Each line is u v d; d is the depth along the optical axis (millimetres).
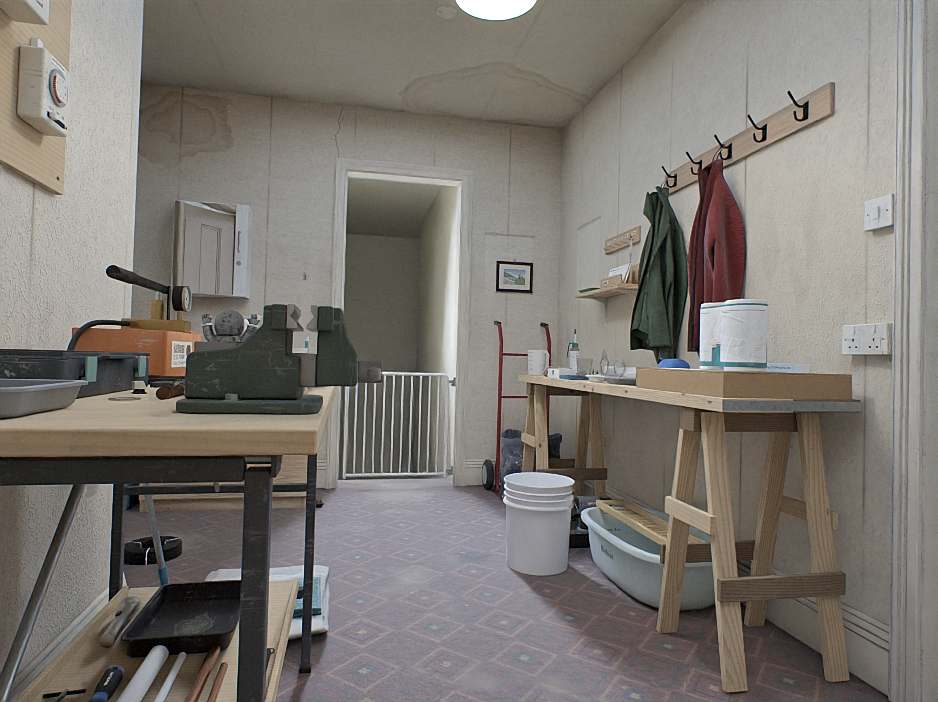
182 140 3708
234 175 3768
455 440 4025
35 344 1278
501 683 1595
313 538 1629
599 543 2398
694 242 2267
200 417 610
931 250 1532
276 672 1130
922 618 1509
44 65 1161
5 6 1078
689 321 2271
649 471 2880
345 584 2250
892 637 1560
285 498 3327
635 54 3163
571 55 3197
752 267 2190
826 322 1844
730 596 1603
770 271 2096
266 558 598
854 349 1696
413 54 3233
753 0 2232
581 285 3797
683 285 2599
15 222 1187
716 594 1626
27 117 1155
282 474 3295
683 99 2687
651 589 2072
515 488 2435
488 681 1603
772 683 1632
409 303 8258
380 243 8189
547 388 3283
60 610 1432
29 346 1254
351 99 3825
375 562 2498
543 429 3208
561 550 2423
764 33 2166
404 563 2495
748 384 1608
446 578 2339
